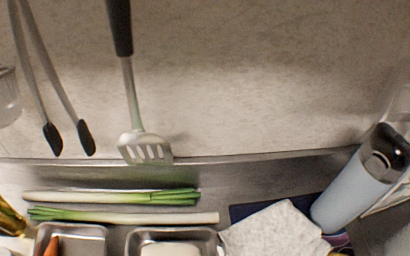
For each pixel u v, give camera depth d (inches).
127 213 14.85
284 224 13.66
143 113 12.43
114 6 5.64
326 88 12.00
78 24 8.38
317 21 9.03
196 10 8.61
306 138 15.20
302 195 16.84
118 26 6.10
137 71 10.49
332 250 13.01
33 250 11.12
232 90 11.76
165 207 16.18
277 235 13.15
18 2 4.86
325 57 10.47
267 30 9.40
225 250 12.65
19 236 12.73
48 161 14.59
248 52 10.20
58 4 7.53
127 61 7.09
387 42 9.60
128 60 7.08
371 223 14.26
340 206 11.33
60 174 15.26
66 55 9.35
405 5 7.70
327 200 12.55
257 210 15.97
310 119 13.80
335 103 12.91
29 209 14.11
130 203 16.27
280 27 9.29
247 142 14.92
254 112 13.01
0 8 6.80
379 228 13.76
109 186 16.69
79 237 13.66
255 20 9.04
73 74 10.15
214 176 16.48
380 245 12.59
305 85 11.78
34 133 12.78
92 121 12.52
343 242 13.36
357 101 12.90
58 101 11.21
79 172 15.15
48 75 6.96
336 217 11.88
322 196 13.49
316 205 13.99
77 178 15.72
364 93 12.41
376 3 7.99
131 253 12.50
